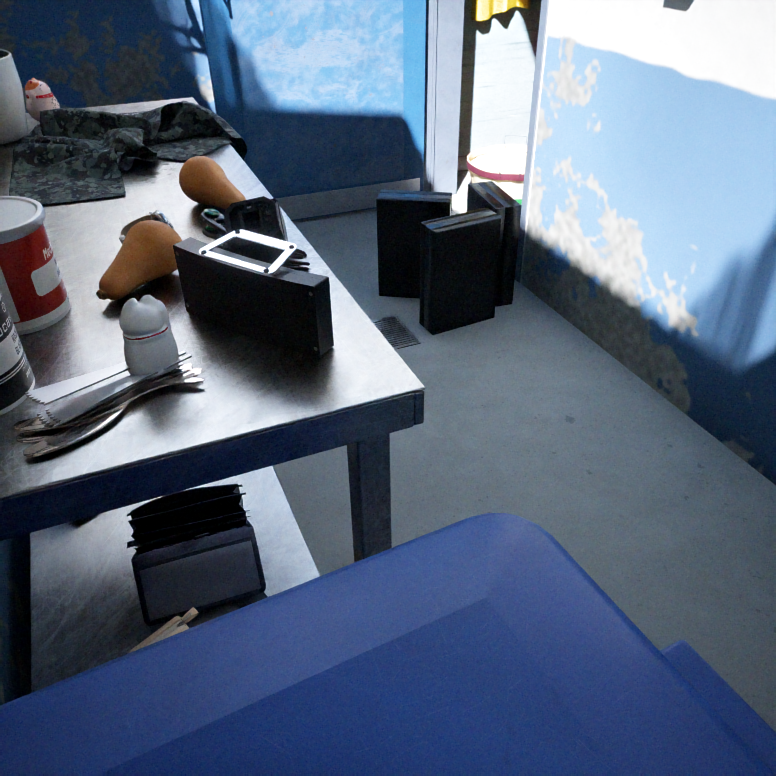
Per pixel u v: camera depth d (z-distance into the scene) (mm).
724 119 1701
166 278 883
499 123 3702
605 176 2133
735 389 1861
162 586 1253
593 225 2237
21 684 1293
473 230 2281
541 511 1749
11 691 1223
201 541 1280
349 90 2991
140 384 687
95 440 630
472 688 406
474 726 388
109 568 1365
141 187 1140
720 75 1685
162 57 3579
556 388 2166
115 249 952
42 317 779
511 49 3519
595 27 2032
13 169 1179
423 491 1810
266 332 749
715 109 1718
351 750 378
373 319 2516
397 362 726
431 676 412
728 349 1850
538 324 2475
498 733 385
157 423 649
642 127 1949
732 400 1879
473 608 449
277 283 705
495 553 493
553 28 2201
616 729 389
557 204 2386
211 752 379
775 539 1673
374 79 3004
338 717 393
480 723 389
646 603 1529
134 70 3562
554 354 2319
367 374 709
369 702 400
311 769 371
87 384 653
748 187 1682
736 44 1629
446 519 1731
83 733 394
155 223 850
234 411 662
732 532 1691
